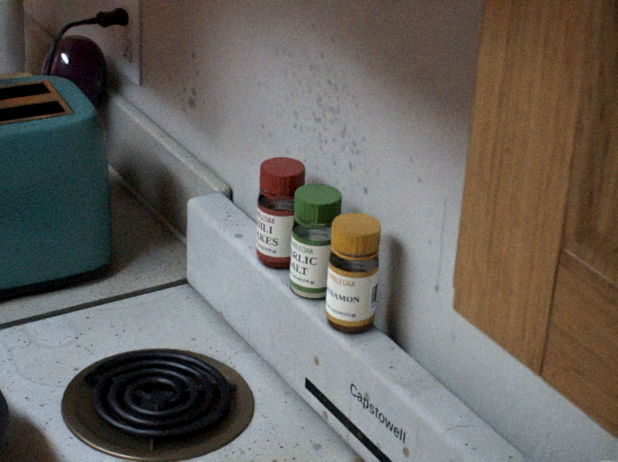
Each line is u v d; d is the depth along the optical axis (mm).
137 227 1609
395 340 1260
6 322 1410
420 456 1137
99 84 1675
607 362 481
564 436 1065
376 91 1201
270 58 1358
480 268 538
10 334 1390
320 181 1321
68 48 1655
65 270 1460
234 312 1401
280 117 1365
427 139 1147
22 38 1812
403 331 1245
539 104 485
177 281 1505
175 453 1222
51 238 1435
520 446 1120
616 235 475
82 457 1216
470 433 1097
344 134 1264
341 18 1226
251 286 1353
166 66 1581
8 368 1335
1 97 1477
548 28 472
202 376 1316
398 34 1152
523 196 504
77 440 1238
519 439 1120
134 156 1668
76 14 1803
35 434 1242
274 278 1310
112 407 1267
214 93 1485
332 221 1237
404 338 1246
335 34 1240
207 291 1450
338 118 1267
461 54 1080
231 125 1465
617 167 467
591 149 470
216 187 1486
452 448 1091
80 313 1433
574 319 493
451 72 1097
